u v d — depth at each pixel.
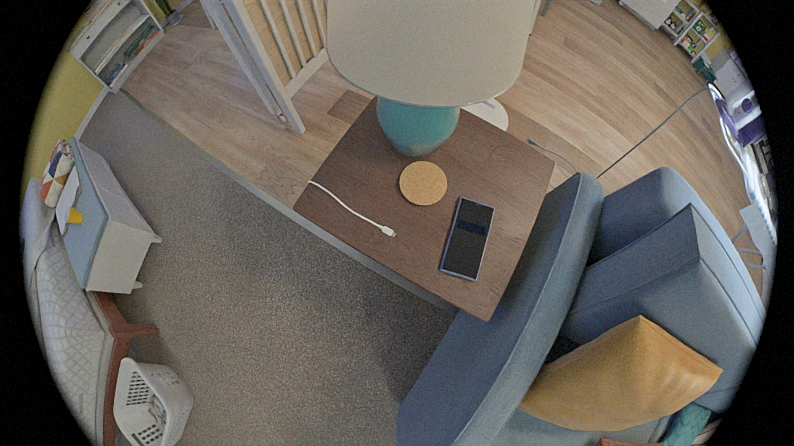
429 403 0.622
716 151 1.323
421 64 0.230
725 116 0.260
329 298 1.047
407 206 0.534
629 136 1.270
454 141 0.570
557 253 0.492
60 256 0.617
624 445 0.430
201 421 0.869
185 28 1.564
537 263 0.535
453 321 0.932
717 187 1.221
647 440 0.478
